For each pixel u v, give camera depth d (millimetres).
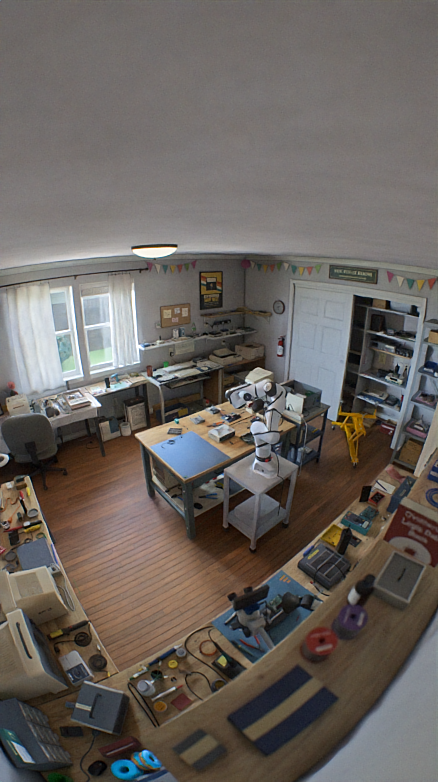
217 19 83
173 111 203
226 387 5062
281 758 229
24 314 3122
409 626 433
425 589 508
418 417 3453
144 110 195
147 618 1825
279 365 5162
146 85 154
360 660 390
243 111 205
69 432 4047
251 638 1113
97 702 691
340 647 425
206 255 4562
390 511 1804
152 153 309
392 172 313
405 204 468
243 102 188
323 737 257
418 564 549
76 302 3586
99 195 496
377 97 146
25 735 422
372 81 126
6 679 623
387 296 3406
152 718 729
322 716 297
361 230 931
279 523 2759
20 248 1180
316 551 1528
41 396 3642
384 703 264
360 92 146
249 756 238
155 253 2052
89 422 4213
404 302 3266
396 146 229
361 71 118
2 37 57
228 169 389
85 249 1887
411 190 372
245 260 4718
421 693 187
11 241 899
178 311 4593
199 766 206
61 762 396
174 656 1023
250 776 200
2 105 130
